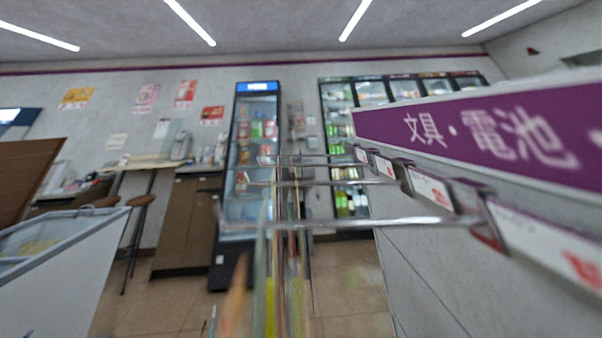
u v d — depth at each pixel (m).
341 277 1.772
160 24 2.583
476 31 3.364
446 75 3.571
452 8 2.573
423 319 0.234
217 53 3.750
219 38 3.099
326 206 2.470
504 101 0.137
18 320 0.798
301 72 3.572
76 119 3.045
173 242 1.977
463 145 0.170
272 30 2.923
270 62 3.685
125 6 2.165
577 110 0.103
